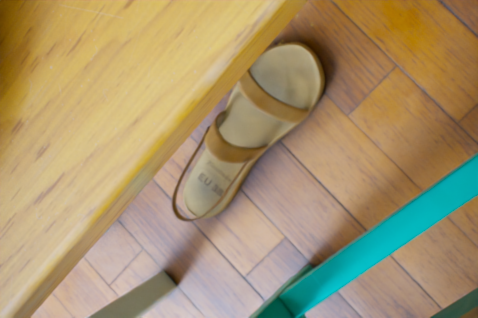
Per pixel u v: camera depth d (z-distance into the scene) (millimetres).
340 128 971
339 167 980
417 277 964
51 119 233
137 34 218
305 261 1018
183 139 237
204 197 1038
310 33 966
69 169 234
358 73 951
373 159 962
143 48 218
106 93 224
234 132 1011
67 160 233
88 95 227
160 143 223
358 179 973
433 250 951
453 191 794
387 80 939
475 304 274
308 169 996
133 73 220
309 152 992
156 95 218
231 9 206
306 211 1007
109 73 223
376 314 992
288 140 1000
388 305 984
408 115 936
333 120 973
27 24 231
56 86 231
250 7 204
